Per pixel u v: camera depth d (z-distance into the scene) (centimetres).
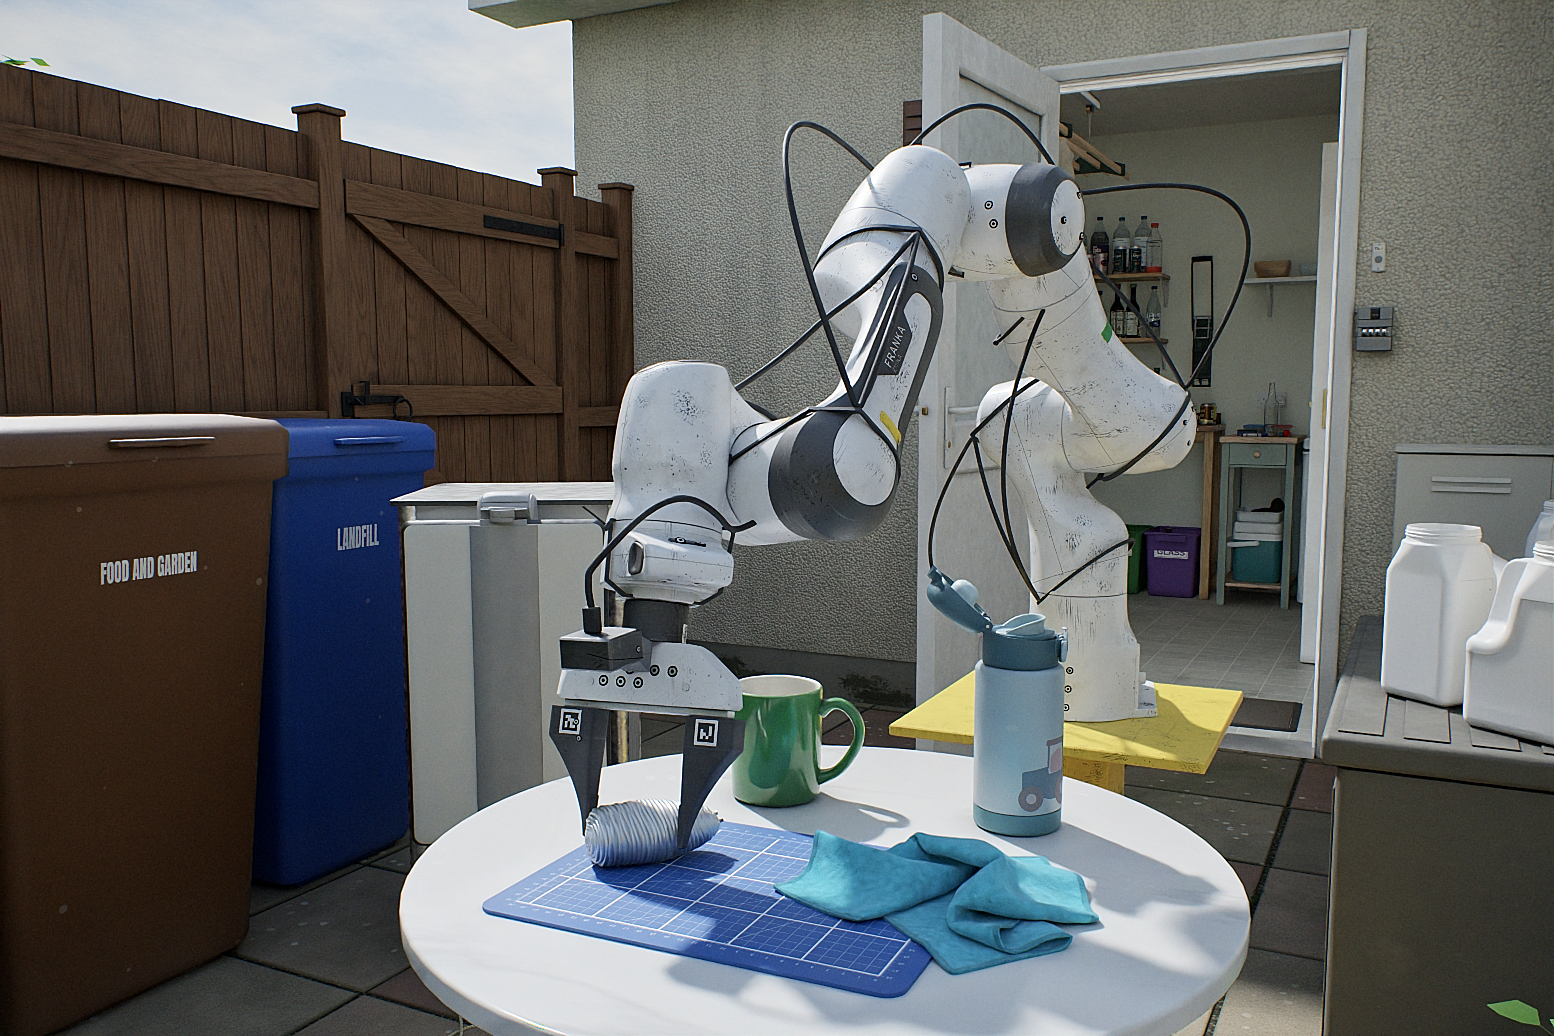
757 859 91.9
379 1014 216.2
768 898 84.8
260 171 313.6
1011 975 74.1
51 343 271.9
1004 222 114.5
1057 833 98.1
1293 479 612.9
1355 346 353.8
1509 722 182.7
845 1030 67.8
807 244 427.3
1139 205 686.6
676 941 78.2
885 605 427.3
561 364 426.2
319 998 221.9
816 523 90.8
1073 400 135.3
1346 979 188.3
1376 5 343.2
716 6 434.2
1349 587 360.6
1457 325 341.9
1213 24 362.4
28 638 193.2
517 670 217.6
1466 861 179.3
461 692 219.0
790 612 444.2
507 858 93.0
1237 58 359.4
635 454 91.9
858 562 430.3
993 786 97.5
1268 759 366.7
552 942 78.7
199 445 213.1
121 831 212.2
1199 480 686.3
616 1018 69.1
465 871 90.4
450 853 94.0
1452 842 179.9
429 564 216.3
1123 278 673.8
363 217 343.6
